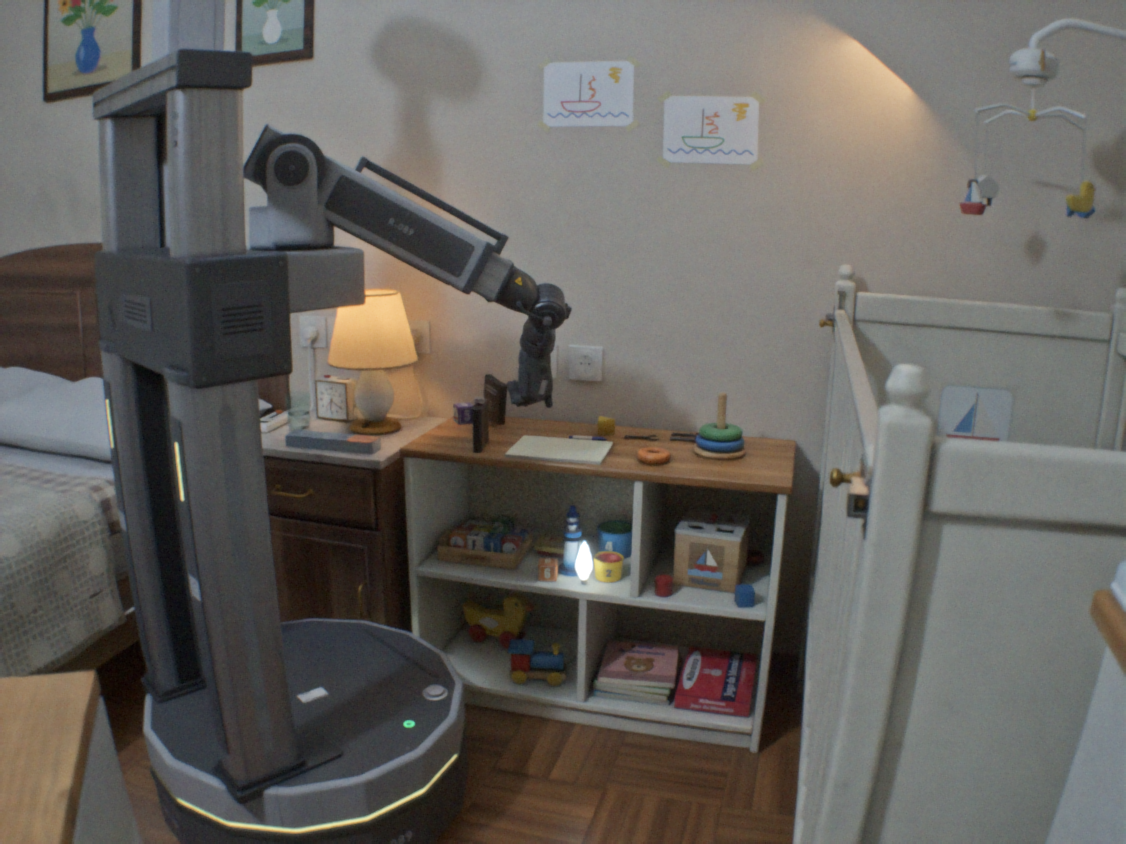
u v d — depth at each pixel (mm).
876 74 1704
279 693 1261
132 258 1189
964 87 1657
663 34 1807
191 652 1507
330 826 1297
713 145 1837
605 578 1833
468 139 1986
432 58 1962
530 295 1498
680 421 2006
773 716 1913
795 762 1736
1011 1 1581
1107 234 1638
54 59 2251
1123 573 538
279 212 1276
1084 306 1688
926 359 1760
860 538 841
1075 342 1658
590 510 2098
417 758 1374
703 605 1732
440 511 2009
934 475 641
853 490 678
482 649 2087
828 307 1852
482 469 2153
